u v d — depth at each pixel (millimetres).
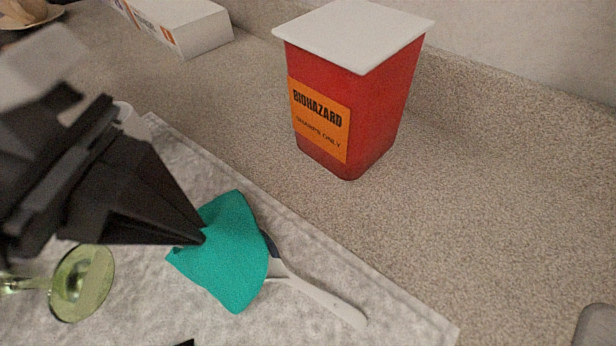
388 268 265
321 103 266
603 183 286
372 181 334
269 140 386
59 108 121
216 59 540
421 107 394
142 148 176
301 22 256
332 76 232
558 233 282
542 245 275
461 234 285
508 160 348
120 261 275
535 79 308
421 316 234
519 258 267
